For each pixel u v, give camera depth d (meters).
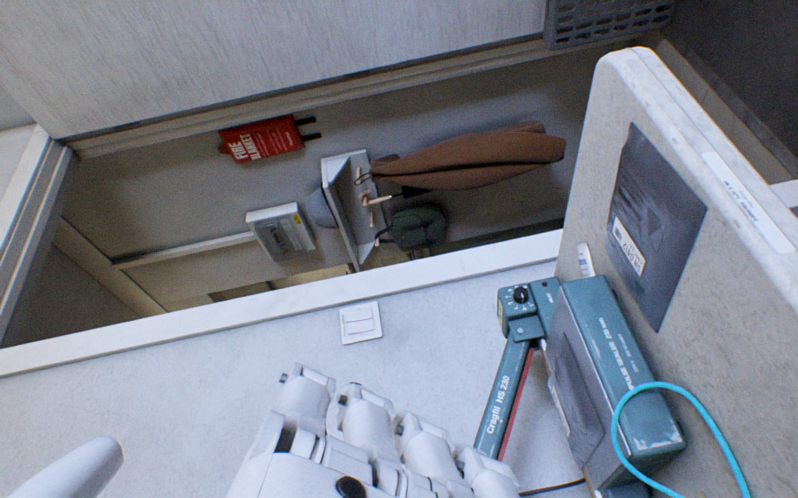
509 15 1.511
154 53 1.432
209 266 2.467
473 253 1.093
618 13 1.484
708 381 0.407
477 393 0.927
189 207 2.123
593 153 0.541
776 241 0.318
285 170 2.042
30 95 1.475
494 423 0.661
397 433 0.153
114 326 1.117
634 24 1.574
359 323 1.035
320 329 1.056
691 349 0.422
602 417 0.510
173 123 1.666
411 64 1.644
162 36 1.397
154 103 1.561
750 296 0.332
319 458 0.102
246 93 1.585
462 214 2.455
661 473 0.541
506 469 0.149
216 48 1.450
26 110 1.512
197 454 0.935
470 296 1.051
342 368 0.996
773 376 0.327
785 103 1.175
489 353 0.970
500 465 0.150
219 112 1.660
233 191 2.089
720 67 1.367
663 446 0.450
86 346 1.096
